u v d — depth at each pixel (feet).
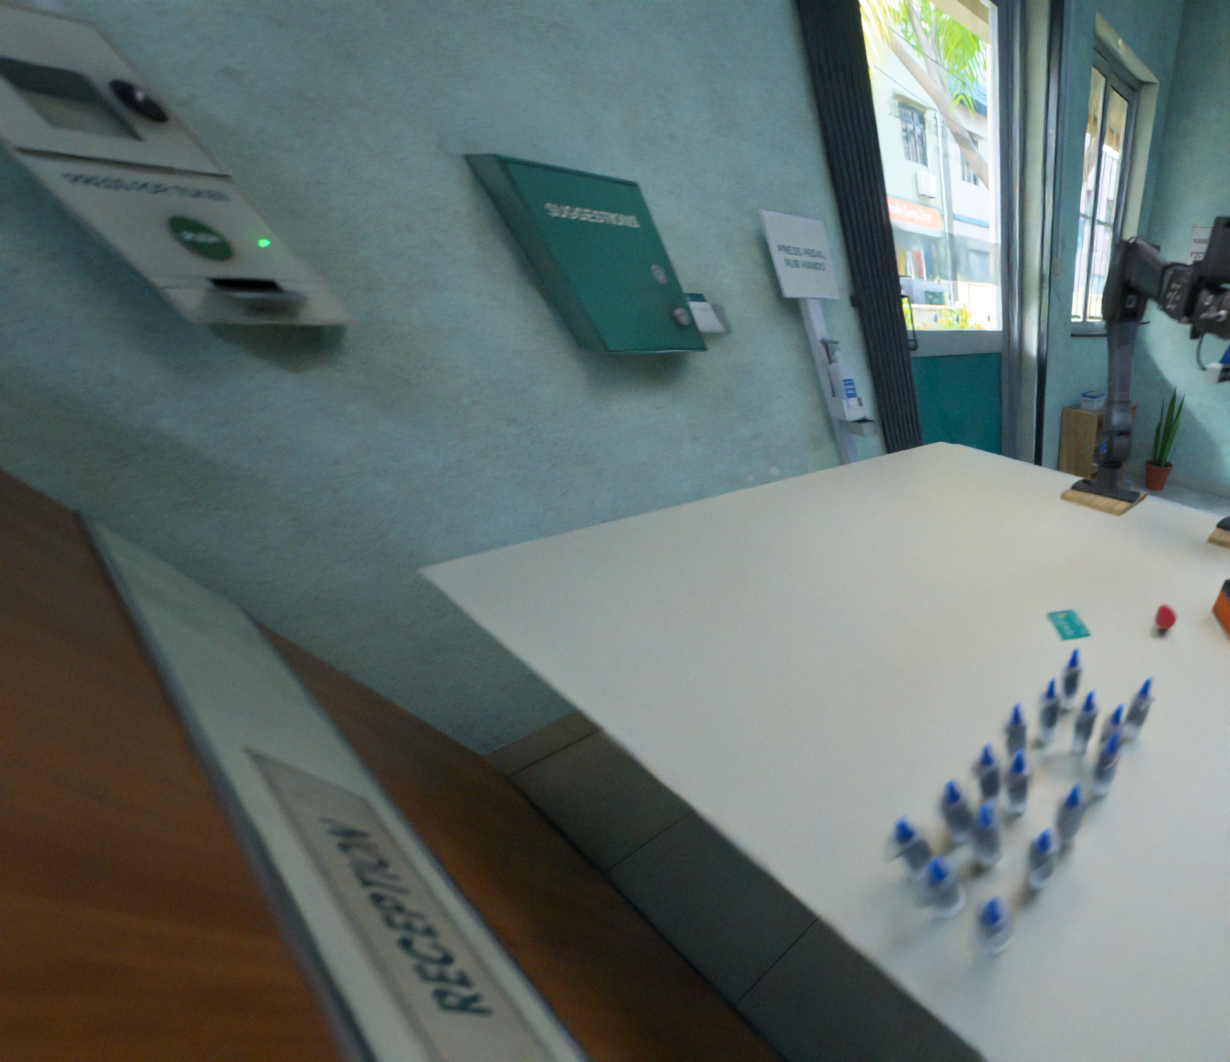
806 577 2.367
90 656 1.369
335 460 2.806
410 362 2.884
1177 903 1.237
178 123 1.982
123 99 1.853
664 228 3.591
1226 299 2.085
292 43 2.237
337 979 0.992
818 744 1.544
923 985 1.043
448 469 3.188
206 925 0.904
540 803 4.030
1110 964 1.109
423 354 2.912
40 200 1.959
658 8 3.123
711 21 3.349
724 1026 2.453
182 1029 0.729
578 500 3.834
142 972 0.757
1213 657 2.132
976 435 8.641
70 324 2.096
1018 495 3.587
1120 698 1.856
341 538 2.940
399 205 2.639
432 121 2.617
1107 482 3.501
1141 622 2.313
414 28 2.467
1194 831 1.412
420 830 1.914
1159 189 9.275
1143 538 3.144
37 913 0.725
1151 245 2.554
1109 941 1.149
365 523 2.993
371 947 1.138
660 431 4.108
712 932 3.377
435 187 2.709
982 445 8.919
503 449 3.364
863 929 1.121
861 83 4.188
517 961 1.537
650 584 2.193
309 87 2.310
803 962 3.281
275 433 2.611
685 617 2.019
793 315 4.631
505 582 2.104
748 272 4.167
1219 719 1.811
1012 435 9.439
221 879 1.020
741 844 1.258
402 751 2.604
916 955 1.088
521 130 2.873
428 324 2.882
